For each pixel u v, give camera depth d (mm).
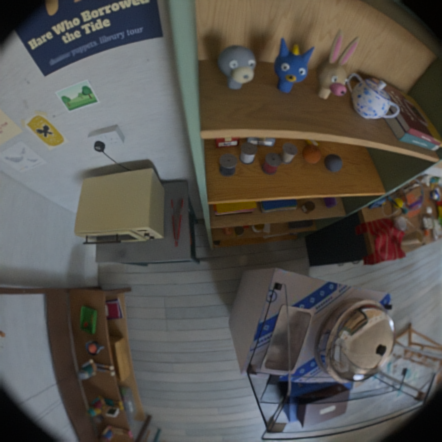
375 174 667
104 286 1542
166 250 919
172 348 1391
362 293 695
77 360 868
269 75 358
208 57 372
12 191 659
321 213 955
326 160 618
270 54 366
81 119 503
